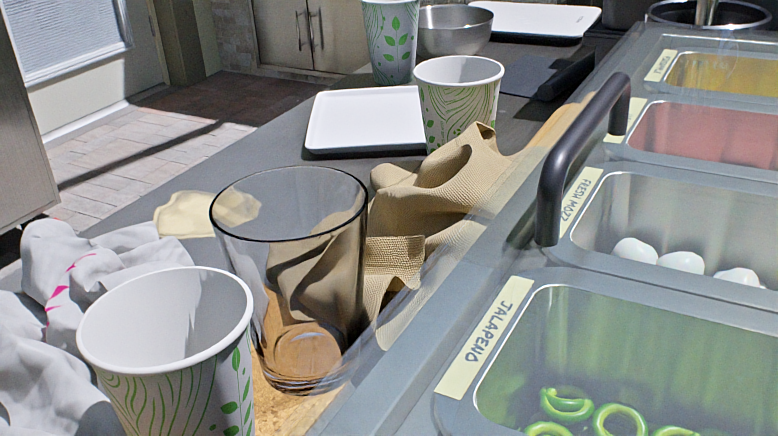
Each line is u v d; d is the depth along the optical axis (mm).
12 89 2152
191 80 3794
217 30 3900
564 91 879
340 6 3440
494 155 582
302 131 809
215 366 316
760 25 598
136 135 3235
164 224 636
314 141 760
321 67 3661
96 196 2720
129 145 3137
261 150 768
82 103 3388
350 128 790
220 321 374
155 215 651
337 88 930
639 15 756
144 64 3672
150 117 3424
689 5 681
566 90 881
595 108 317
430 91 612
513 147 743
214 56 3941
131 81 3620
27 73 3127
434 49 955
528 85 896
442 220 534
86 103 3408
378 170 639
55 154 3091
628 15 762
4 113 2144
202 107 3508
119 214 658
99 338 342
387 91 874
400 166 635
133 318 363
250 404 356
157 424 321
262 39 3762
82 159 3030
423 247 498
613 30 780
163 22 3655
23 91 2190
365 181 691
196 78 3824
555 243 288
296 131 810
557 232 286
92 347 333
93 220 2554
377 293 448
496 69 641
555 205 279
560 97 862
